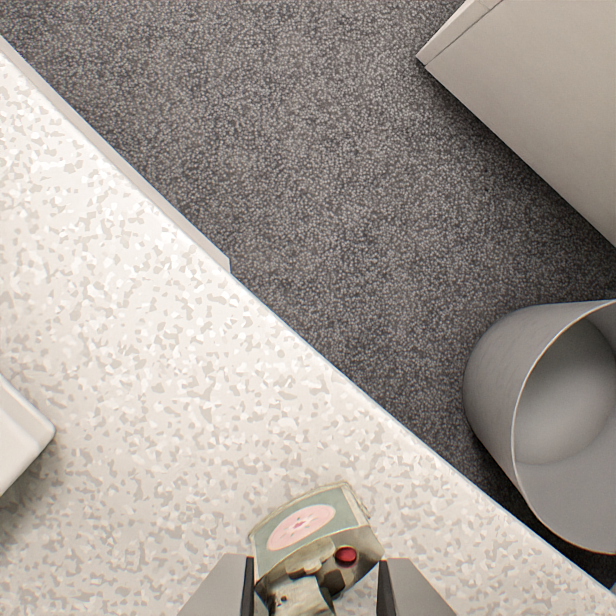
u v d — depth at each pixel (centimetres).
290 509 25.1
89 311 25.7
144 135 112.9
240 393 26.1
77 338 25.5
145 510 25.0
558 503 98.3
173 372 25.8
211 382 26.0
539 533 112.9
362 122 117.8
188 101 114.5
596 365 117.4
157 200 73.3
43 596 24.0
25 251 25.6
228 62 116.2
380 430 26.5
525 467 111.8
